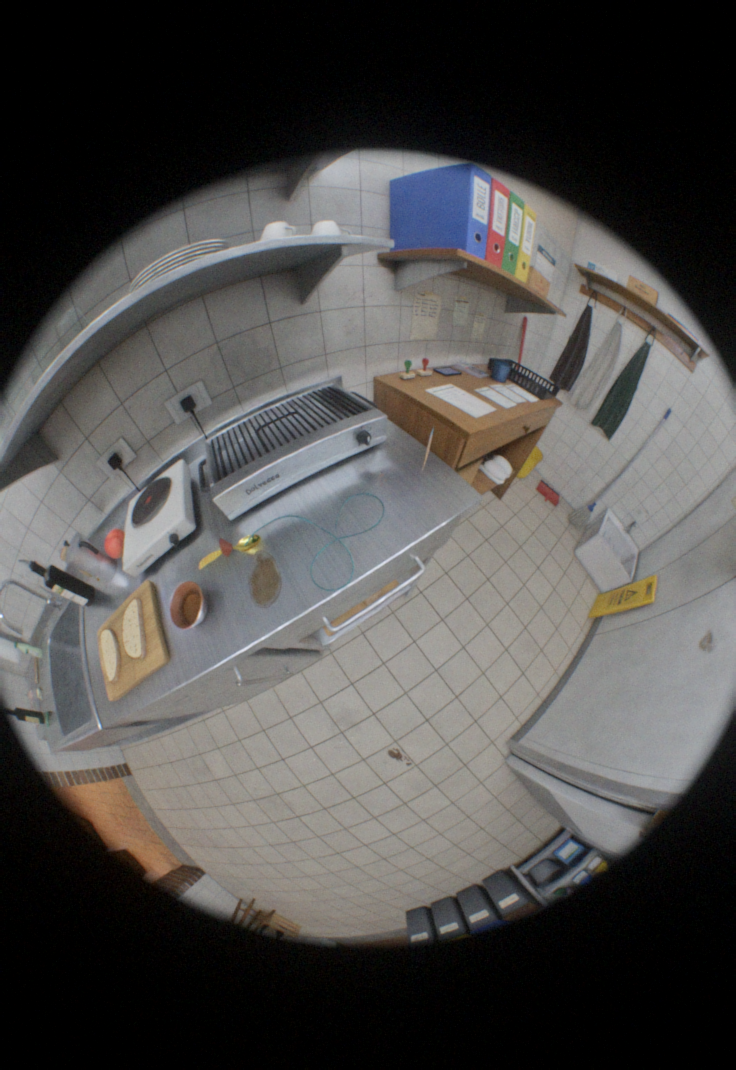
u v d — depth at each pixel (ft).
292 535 1.321
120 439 0.998
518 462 4.037
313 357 1.692
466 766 2.568
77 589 0.852
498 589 4.105
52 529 0.694
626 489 3.128
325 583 1.185
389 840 1.766
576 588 3.986
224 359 1.218
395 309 1.542
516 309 1.692
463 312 1.790
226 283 0.635
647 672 1.148
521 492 5.275
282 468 1.298
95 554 0.975
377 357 2.037
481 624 3.812
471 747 2.747
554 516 4.927
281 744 2.842
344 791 2.425
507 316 1.983
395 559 1.283
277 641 1.295
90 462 0.855
